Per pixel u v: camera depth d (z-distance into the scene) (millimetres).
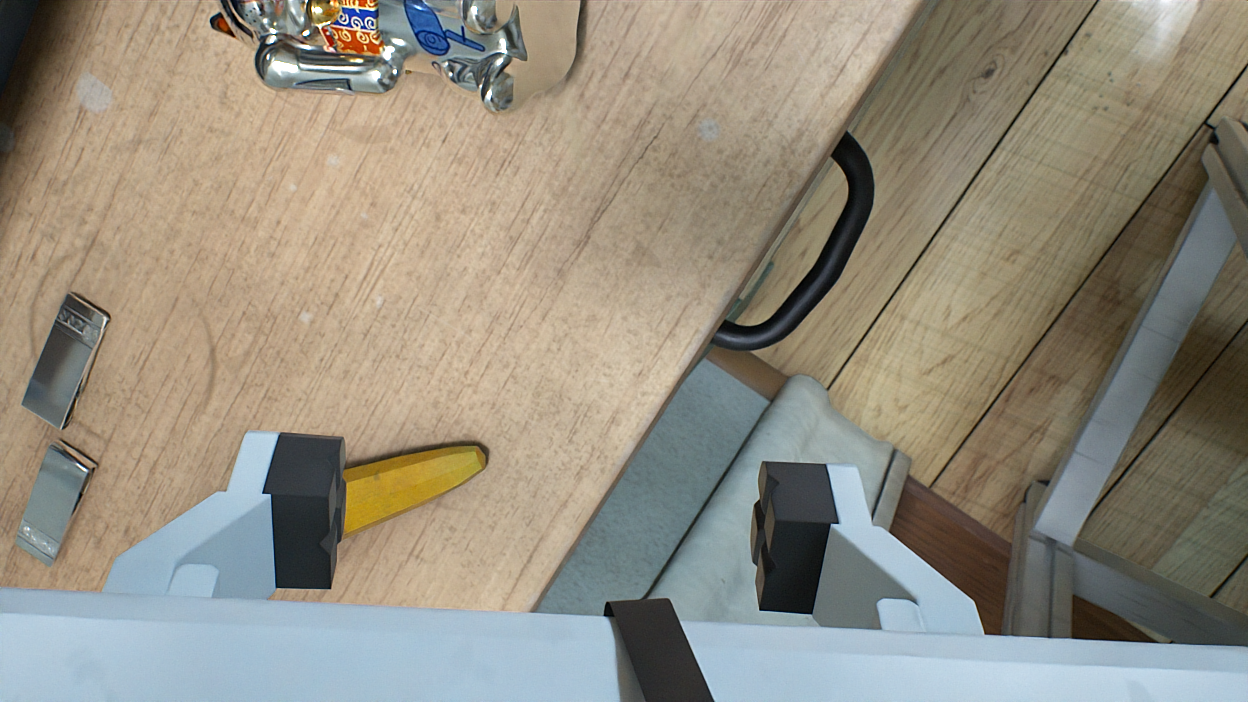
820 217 1398
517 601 572
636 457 1184
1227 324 1320
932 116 1344
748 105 496
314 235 554
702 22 493
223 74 547
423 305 549
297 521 217
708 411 1329
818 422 1381
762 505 231
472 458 548
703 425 1299
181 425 594
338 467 225
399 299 552
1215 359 1332
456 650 178
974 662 184
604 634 183
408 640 179
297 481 217
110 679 170
